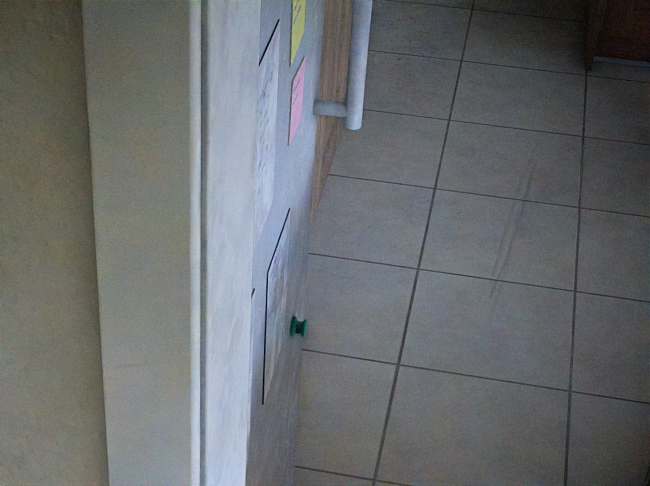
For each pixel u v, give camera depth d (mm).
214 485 900
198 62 675
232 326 872
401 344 2665
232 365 896
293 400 1955
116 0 659
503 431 2471
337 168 3175
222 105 727
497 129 3325
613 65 3595
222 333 839
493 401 2535
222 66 711
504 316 2739
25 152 747
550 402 2535
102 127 707
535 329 2707
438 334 2691
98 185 731
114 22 667
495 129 3325
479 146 3260
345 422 2485
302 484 2359
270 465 1806
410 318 2730
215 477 899
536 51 3653
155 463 856
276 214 1501
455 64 3590
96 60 683
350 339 2675
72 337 825
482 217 3020
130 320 786
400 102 3426
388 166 3184
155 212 733
